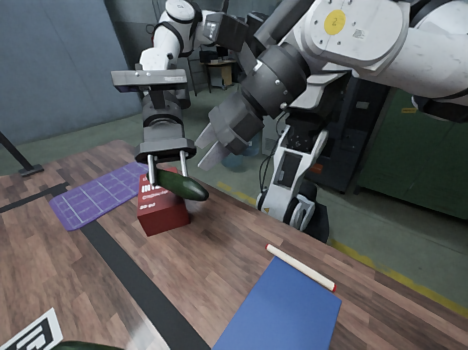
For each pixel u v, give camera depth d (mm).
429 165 1212
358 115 1280
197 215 523
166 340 305
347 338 297
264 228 474
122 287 375
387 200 1576
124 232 487
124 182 666
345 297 341
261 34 258
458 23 333
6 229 522
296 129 754
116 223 513
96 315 341
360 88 1205
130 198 592
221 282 372
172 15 513
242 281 371
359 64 230
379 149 1341
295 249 422
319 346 232
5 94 2697
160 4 4437
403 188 1361
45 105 2990
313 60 248
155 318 330
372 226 1369
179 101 440
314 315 256
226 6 232
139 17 4229
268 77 252
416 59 243
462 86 253
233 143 274
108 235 481
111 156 842
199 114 3807
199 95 5269
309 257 405
